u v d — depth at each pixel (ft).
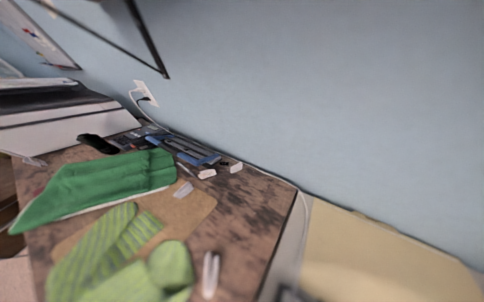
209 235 0.740
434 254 0.747
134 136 1.481
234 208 0.887
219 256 0.661
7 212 2.180
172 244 0.677
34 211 0.733
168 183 0.989
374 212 0.870
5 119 0.995
